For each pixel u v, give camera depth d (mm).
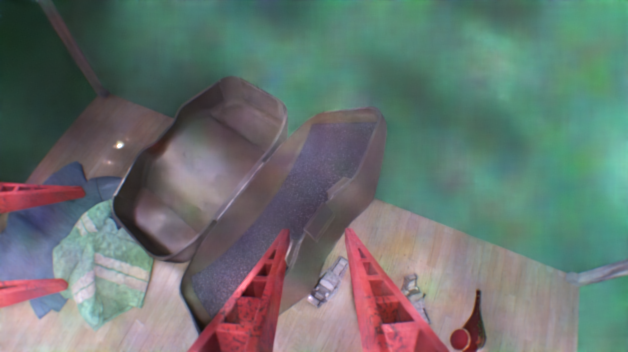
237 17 296
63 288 124
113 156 527
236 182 245
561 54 174
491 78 229
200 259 201
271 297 92
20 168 462
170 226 247
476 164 326
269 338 83
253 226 214
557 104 209
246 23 300
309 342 376
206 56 373
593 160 228
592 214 283
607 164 221
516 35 185
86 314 334
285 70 340
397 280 427
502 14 178
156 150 252
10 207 153
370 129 189
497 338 369
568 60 174
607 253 322
